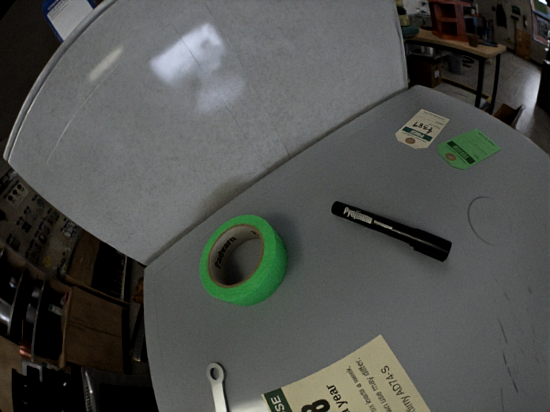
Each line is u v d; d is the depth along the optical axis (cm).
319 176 28.1
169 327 23.6
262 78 24.3
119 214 27.6
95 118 17.0
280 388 14.5
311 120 32.2
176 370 19.1
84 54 10.8
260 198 30.7
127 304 176.7
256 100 26.4
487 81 138.0
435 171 20.2
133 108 19.3
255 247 25.7
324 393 12.9
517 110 69.5
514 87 107.4
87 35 9.2
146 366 122.7
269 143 32.2
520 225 11.1
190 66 19.4
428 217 17.9
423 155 22.3
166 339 22.6
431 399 8.4
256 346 18.1
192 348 20.4
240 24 17.8
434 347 11.2
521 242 10.3
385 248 18.5
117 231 29.3
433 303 13.4
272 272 19.4
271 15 18.1
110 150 20.9
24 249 87.9
